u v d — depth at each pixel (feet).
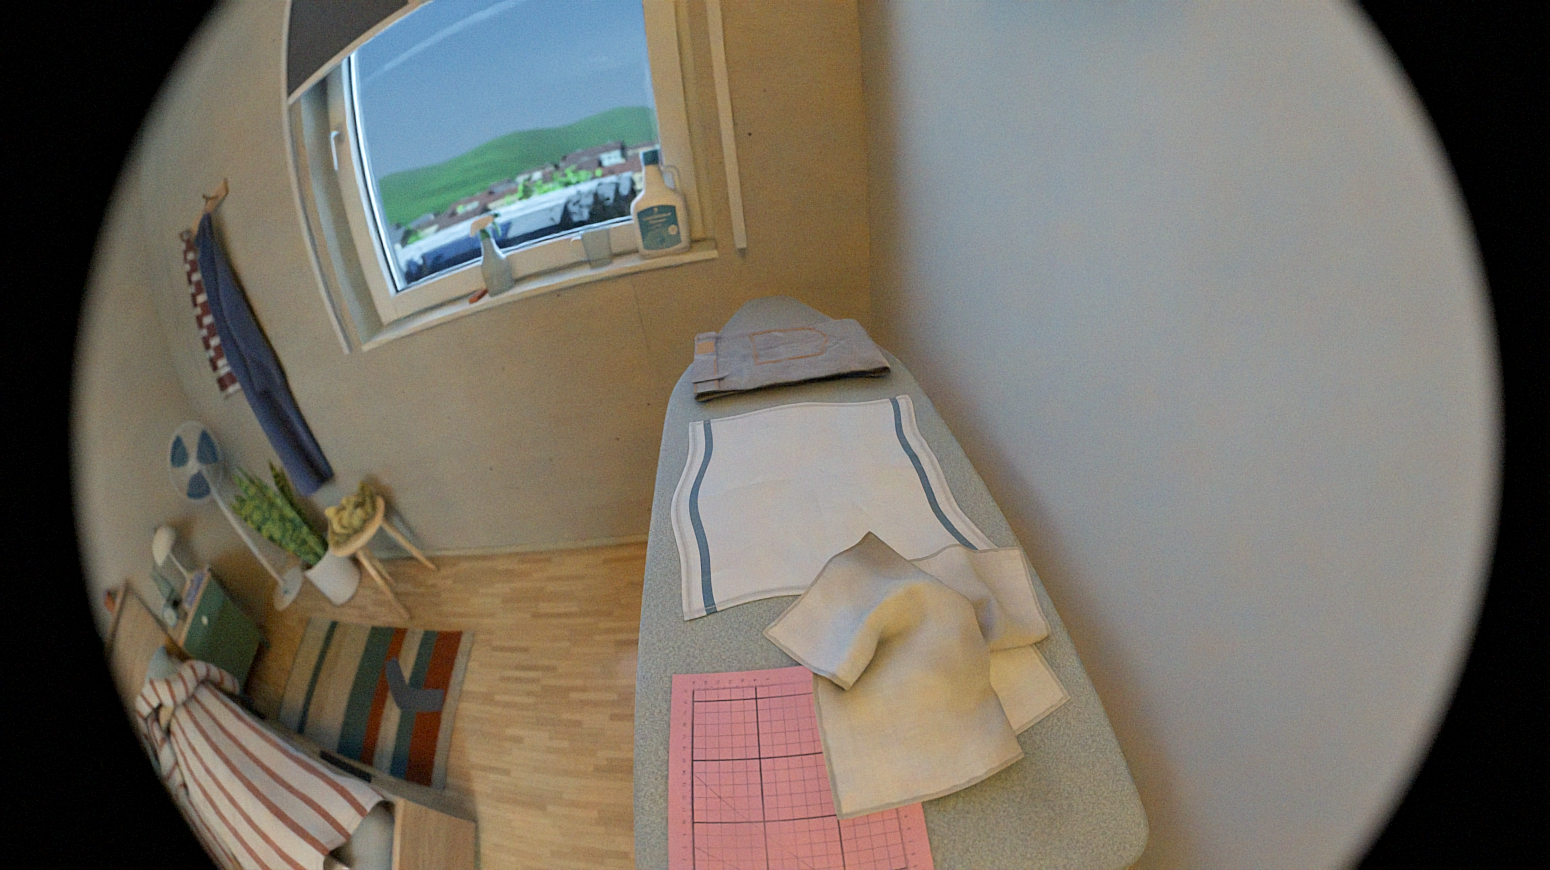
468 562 4.905
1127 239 0.920
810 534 1.449
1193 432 0.814
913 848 0.662
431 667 3.588
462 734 3.040
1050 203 1.213
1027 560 1.270
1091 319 1.165
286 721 2.296
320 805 0.925
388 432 3.752
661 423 4.209
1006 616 1.057
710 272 3.411
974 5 1.120
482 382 3.646
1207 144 0.535
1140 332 0.961
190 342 2.010
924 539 1.384
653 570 1.374
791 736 0.924
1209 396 0.746
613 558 4.947
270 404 2.808
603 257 3.563
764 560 1.379
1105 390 1.158
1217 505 0.738
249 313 2.248
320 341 2.932
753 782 0.832
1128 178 0.836
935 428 1.834
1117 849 0.512
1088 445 1.278
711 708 0.993
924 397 2.023
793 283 3.556
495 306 3.248
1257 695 0.503
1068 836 0.592
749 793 0.809
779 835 0.722
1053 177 1.151
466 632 4.023
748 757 0.884
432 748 2.818
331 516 3.386
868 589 1.193
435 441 3.933
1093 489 1.269
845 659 0.993
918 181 2.224
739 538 1.458
